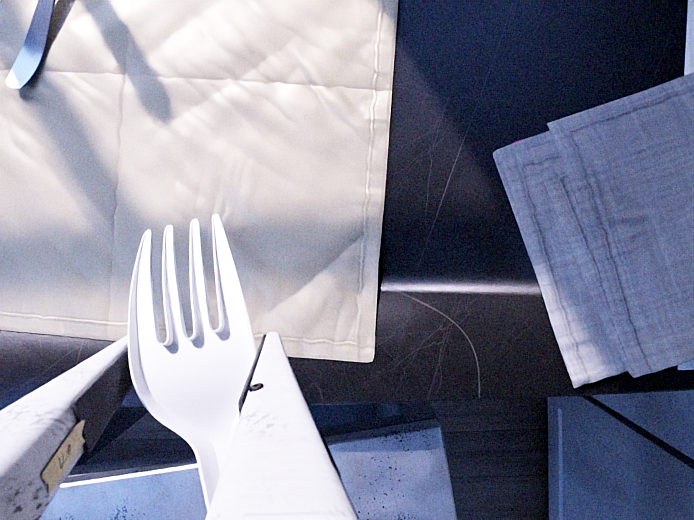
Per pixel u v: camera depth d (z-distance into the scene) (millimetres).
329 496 77
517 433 1225
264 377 116
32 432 96
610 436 835
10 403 309
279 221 302
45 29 298
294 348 304
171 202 304
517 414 1224
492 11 298
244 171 302
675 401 658
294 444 90
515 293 301
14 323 307
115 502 355
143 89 302
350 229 302
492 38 298
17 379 309
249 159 302
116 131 303
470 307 302
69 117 304
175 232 304
